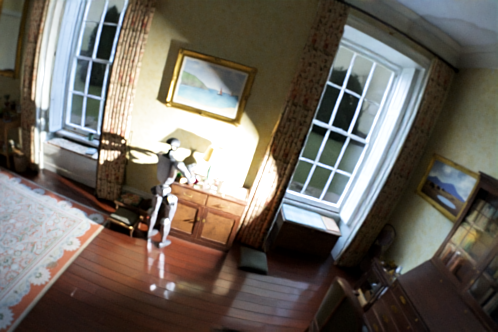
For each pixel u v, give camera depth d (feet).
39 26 6.984
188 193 8.413
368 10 6.909
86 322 4.659
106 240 7.645
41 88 8.533
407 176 8.662
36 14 6.778
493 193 4.417
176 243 8.898
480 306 3.733
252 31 7.612
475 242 4.616
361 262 10.016
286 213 10.387
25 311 4.026
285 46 7.745
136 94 8.622
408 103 8.336
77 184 9.988
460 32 5.590
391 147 9.005
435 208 7.238
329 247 10.355
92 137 10.449
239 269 8.627
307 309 7.486
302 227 9.997
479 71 6.008
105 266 6.599
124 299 5.802
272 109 8.621
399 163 8.407
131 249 7.739
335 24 6.810
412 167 8.518
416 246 7.774
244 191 9.238
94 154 9.975
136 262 7.281
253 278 8.369
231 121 8.765
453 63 7.189
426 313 4.770
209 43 7.840
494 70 5.301
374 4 6.713
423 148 8.724
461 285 4.567
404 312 5.523
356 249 10.074
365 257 10.743
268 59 7.958
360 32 7.295
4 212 6.405
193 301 6.618
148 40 7.838
